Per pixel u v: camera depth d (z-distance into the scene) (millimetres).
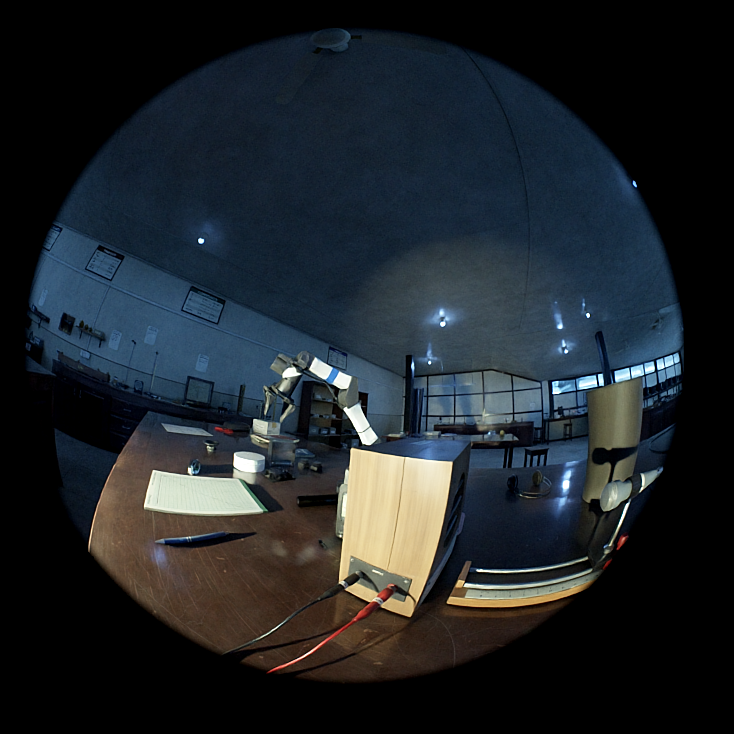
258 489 444
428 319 3675
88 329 1069
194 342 2770
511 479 428
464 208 1381
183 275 2515
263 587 113
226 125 576
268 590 110
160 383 2199
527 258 1686
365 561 142
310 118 705
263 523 282
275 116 634
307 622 67
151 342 2119
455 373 7547
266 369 3914
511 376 6021
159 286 2211
